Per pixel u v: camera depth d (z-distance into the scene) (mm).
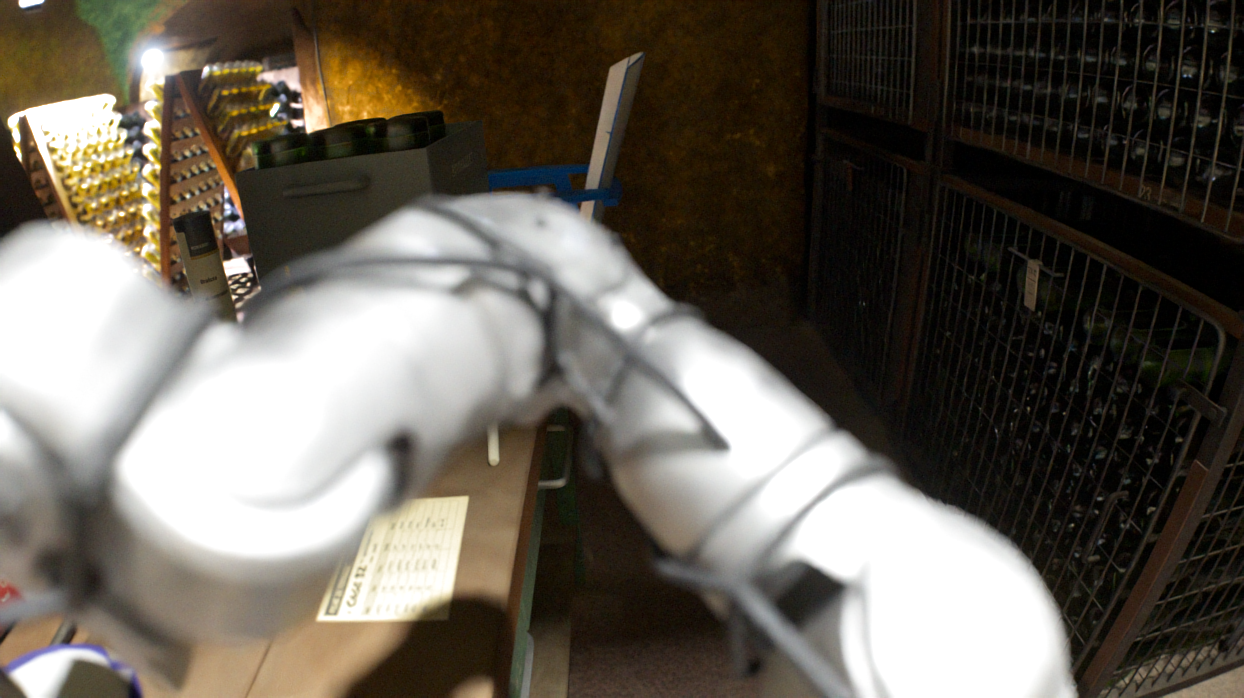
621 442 201
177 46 5761
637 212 3093
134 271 106
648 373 175
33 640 384
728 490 175
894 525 164
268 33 6325
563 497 1498
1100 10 937
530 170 2383
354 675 392
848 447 187
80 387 87
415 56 2726
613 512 1903
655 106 2865
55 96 3907
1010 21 1256
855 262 2478
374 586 470
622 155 2968
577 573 1611
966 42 1469
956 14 1467
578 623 1515
